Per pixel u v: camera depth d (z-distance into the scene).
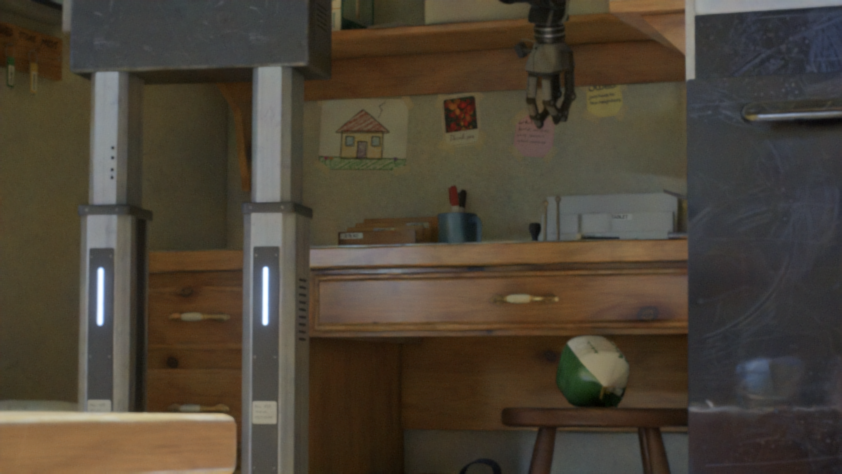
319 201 4.519
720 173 2.243
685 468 4.176
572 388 3.561
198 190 4.480
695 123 2.258
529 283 3.757
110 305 3.168
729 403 2.220
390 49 4.385
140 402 3.223
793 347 2.199
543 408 3.508
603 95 4.299
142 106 3.282
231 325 3.972
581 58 4.303
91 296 3.175
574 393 3.562
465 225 4.268
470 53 4.395
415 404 4.370
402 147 4.456
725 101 2.247
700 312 2.240
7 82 3.751
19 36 3.819
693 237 2.249
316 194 4.523
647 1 3.171
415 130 4.449
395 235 4.275
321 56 3.226
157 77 3.267
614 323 3.699
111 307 3.168
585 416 3.469
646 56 4.252
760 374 2.210
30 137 3.875
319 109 4.536
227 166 4.608
